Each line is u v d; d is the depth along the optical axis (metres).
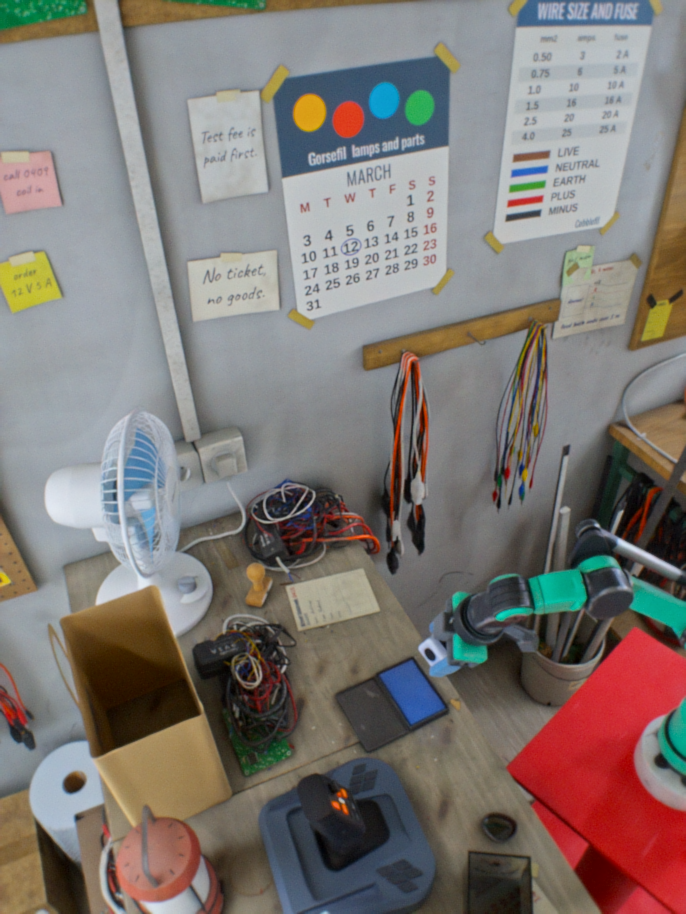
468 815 0.904
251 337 1.185
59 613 1.372
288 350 1.231
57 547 1.275
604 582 0.672
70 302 1.020
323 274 1.168
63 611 1.373
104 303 1.043
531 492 1.792
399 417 1.353
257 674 0.996
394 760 0.972
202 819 0.913
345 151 1.055
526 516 1.848
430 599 1.892
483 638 0.731
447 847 0.872
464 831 0.887
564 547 1.752
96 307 1.041
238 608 1.204
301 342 1.232
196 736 0.809
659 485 2.052
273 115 0.981
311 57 0.953
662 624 2.018
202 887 0.756
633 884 1.215
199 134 0.953
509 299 1.372
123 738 1.013
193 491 1.330
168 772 0.828
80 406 1.127
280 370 1.249
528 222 1.277
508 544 1.892
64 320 1.032
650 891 0.890
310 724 1.023
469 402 1.499
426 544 1.736
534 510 1.847
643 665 1.179
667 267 1.481
